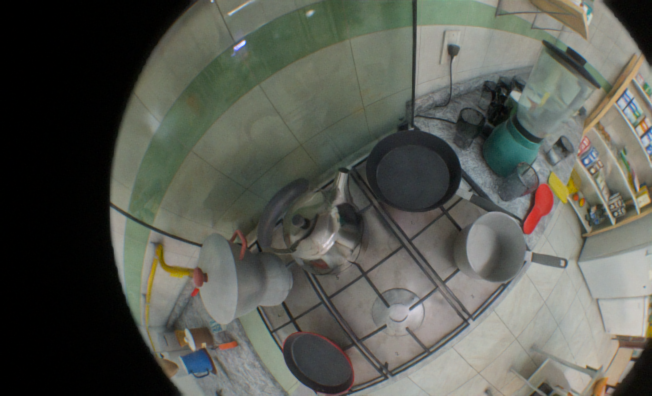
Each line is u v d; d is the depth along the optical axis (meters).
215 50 0.073
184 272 0.172
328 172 0.471
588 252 0.958
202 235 0.276
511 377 0.737
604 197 0.777
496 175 0.464
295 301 0.364
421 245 0.418
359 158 0.485
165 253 0.149
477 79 0.560
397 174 0.437
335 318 0.323
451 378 0.828
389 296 0.371
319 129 0.377
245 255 0.232
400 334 0.334
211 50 0.067
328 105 0.338
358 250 0.321
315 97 0.298
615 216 0.679
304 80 0.248
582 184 1.169
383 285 0.385
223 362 0.206
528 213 0.417
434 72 0.437
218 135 0.188
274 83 0.209
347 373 0.258
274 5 0.083
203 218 0.256
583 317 0.808
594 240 0.959
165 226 0.139
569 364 0.347
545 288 1.040
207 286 0.146
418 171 0.439
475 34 0.345
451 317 0.349
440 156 0.453
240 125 0.217
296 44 0.174
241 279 0.188
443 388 0.790
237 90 0.163
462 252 0.305
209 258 0.167
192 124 0.124
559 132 0.556
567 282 1.019
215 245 0.182
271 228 0.183
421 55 0.353
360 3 0.160
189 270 0.193
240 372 0.211
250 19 0.077
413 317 0.349
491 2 0.217
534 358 0.775
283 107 0.264
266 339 0.371
